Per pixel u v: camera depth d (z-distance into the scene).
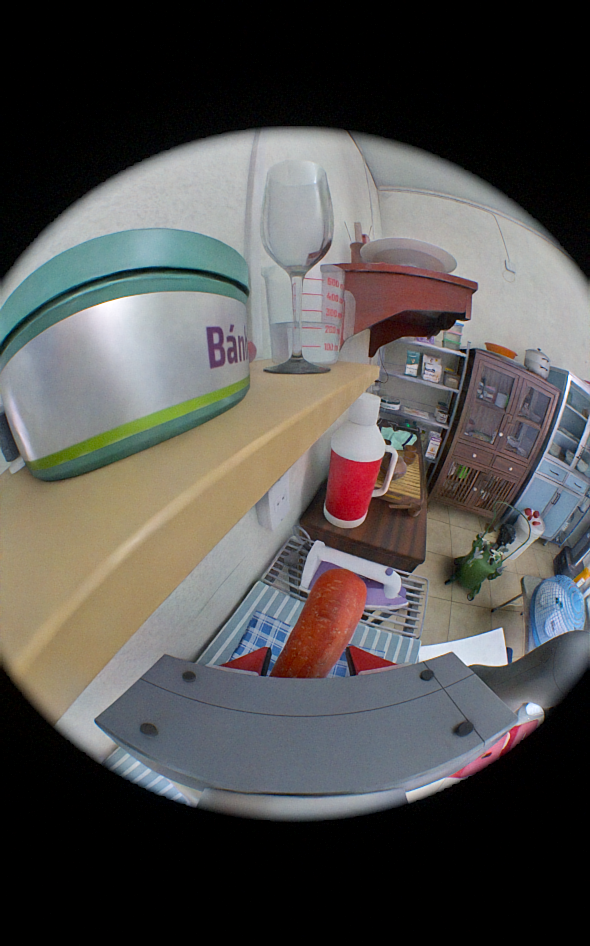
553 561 0.857
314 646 0.089
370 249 0.293
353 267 0.299
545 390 0.651
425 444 1.770
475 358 0.895
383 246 0.260
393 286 0.299
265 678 0.056
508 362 0.750
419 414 1.454
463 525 1.538
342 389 0.106
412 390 1.616
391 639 0.329
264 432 0.055
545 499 0.953
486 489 1.291
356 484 0.509
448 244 0.628
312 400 0.081
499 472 1.160
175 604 0.248
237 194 0.084
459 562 1.187
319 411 0.082
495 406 0.987
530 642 0.294
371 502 0.701
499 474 1.168
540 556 1.009
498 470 1.160
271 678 0.057
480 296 0.802
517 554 1.059
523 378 0.739
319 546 0.433
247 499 0.052
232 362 0.064
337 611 0.101
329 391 0.096
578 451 0.579
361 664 0.079
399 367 1.561
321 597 0.110
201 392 0.055
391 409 1.533
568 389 0.489
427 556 1.332
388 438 0.964
